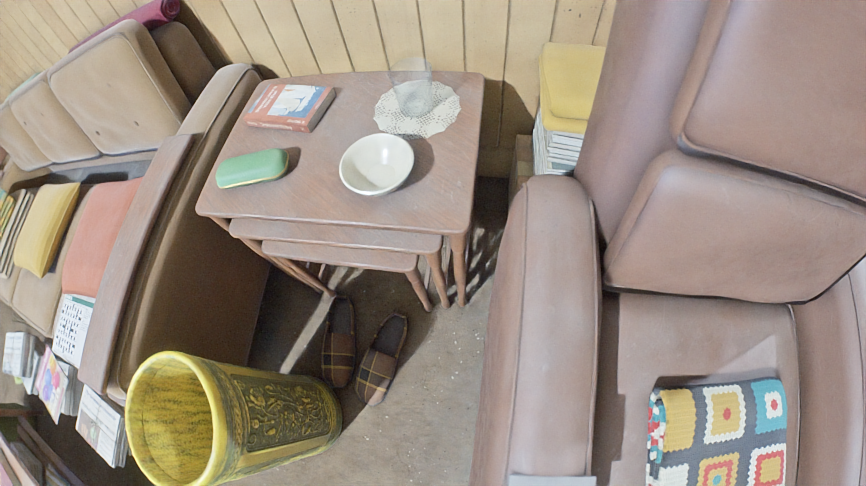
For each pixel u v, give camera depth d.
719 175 0.311
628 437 0.442
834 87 0.165
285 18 0.657
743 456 0.370
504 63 0.749
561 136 0.632
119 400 0.460
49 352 0.785
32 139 0.739
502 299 0.460
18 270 0.738
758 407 0.383
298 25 0.679
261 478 0.831
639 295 0.546
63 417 0.878
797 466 0.381
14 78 0.625
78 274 0.567
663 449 0.386
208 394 0.418
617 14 0.307
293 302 1.048
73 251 0.589
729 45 0.197
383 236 0.596
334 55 0.768
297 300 1.050
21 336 0.745
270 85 0.663
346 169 0.535
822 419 0.368
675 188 0.332
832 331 0.395
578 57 0.580
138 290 0.500
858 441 0.267
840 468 0.279
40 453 0.649
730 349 0.473
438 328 0.991
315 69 0.814
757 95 0.210
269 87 0.660
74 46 0.561
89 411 0.722
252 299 0.871
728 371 0.457
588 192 0.465
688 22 0.233
